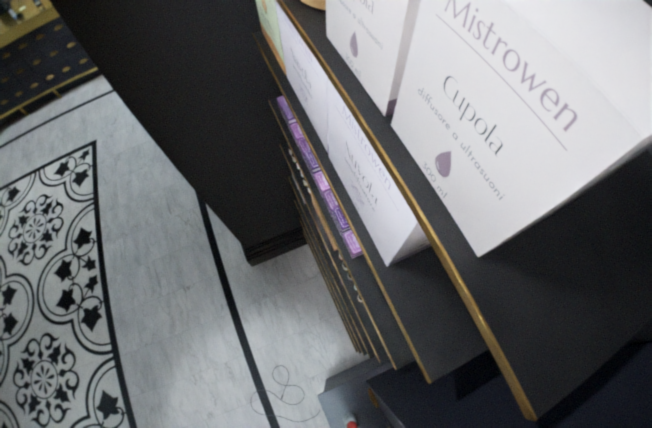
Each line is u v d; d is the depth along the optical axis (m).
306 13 0.353
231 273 2.327
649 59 0.105
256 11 0.745
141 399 1.920
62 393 1.897
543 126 0.125
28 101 3.025
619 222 0.231
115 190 2.658
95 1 0.541
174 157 1.078
